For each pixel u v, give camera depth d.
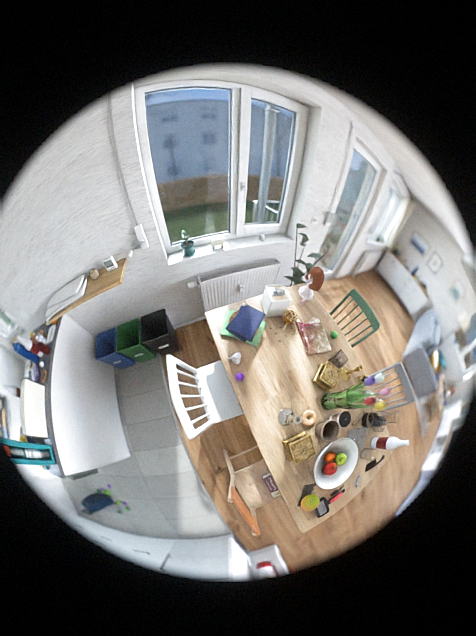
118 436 0.924
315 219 1.045
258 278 1.354
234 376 0.716
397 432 0.766
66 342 0.755
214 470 0.920
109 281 0.671
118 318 1.191
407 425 0.745
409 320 1.790
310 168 0.625
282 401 0.643
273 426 0.580
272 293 0.825
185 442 1.062
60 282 0.607
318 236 1.269
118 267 0.736
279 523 0.488
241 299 1.538
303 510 0.279
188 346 1.581
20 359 0.616
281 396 0.657
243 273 1.221
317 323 0.870
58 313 0.560
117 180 0.393
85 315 0.954
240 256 1.205
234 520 0.567
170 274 1.085
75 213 0.382
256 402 0.646
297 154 0.570
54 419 0.365
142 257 0.861
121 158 0.301
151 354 1.393
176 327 1.682
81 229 0.478
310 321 0.886
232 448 1.046
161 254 0.912
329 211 0.982
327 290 2.071
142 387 1.319
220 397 0.909
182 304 1.428
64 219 0.356
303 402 0.632
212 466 0.943
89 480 0.542
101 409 0.903
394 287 2.074
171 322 1.590
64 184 0.204
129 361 1.337
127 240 0.712
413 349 1.017
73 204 0.335
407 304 1.792
